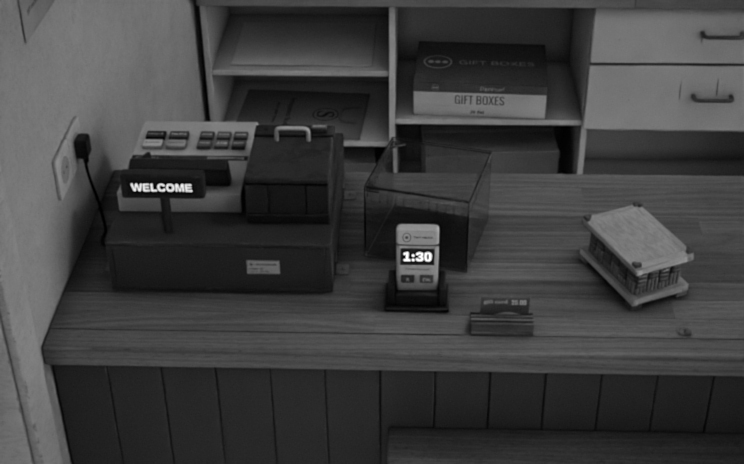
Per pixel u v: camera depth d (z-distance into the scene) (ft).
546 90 11.919
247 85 13.343
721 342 6.947
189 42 11.423
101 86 8.268
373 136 12.382
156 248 7.252
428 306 7.213
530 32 13.002
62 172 7.278
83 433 7.478
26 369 6.559
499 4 11.244
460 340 6.989
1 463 6.863
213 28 11.986
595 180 8.408
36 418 6.743
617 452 7.140
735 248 7.715
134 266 7.332
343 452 7.481
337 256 7.692
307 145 7.518
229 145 7.895
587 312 7.190
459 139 12.653
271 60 12.045
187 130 8.065
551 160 12.490
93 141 8.081
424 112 12.177
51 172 7.161
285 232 7.302
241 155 7.788
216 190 7.444
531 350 6.908
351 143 12.319
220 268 7.315
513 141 12.606
